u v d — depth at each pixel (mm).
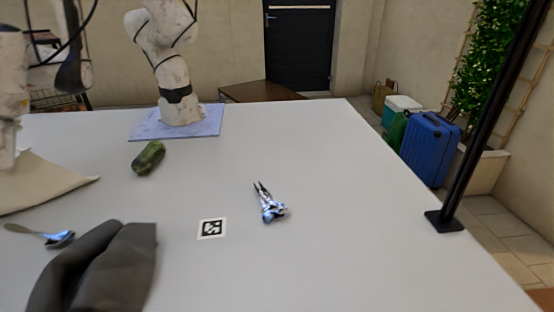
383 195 679
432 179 1960
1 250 538
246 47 3374
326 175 753
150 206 646
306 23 3486
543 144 1639
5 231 581
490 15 1769
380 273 491
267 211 616
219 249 538
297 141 923
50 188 651
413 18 2833
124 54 3322
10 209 603
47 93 3448
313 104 1224
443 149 1821
